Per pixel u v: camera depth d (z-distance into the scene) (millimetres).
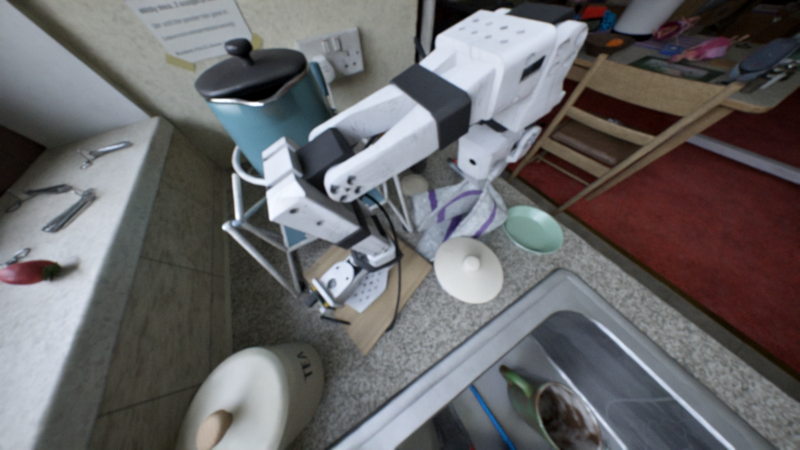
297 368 200
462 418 325
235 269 342
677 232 1145
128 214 223
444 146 104
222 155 484
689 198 1266
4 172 266
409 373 241
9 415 122
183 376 207
